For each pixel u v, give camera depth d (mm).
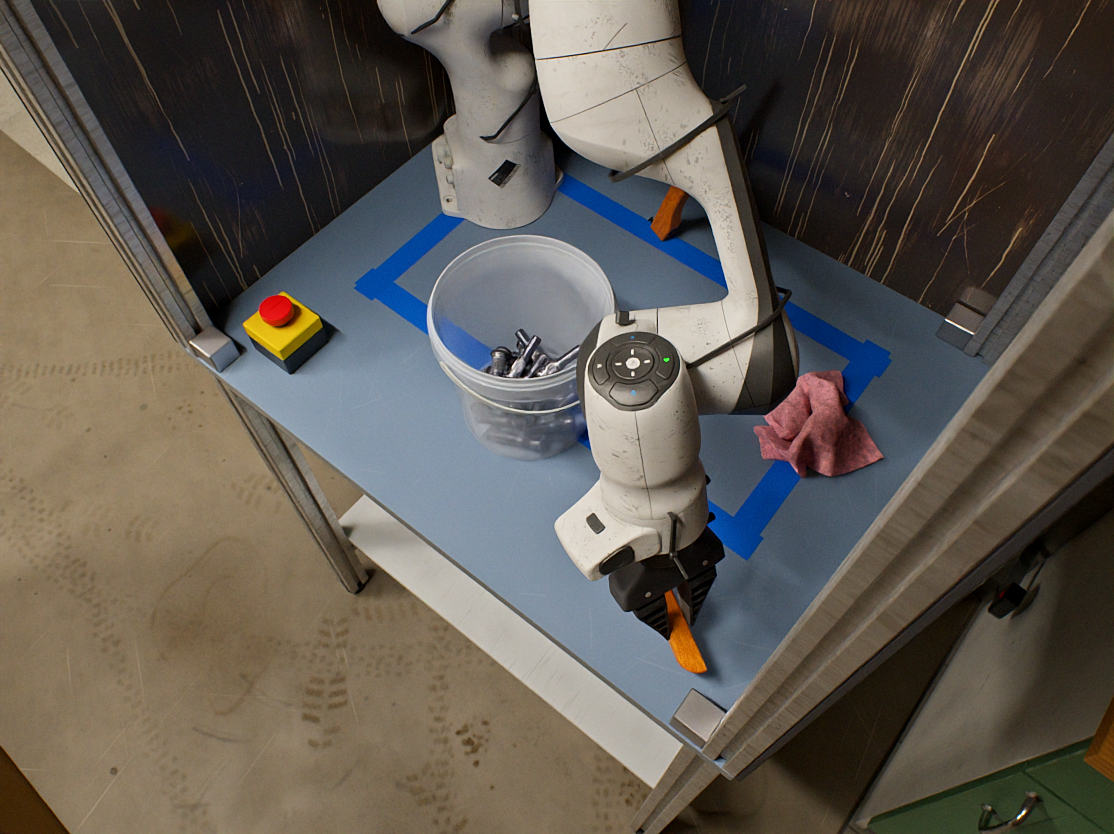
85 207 2486
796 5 955
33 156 2600
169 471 2027
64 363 2192
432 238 1201
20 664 1786
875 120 992
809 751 1695
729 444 1025
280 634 1820
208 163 989
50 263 2372
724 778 1669
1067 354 250
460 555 950
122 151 892
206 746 1700
